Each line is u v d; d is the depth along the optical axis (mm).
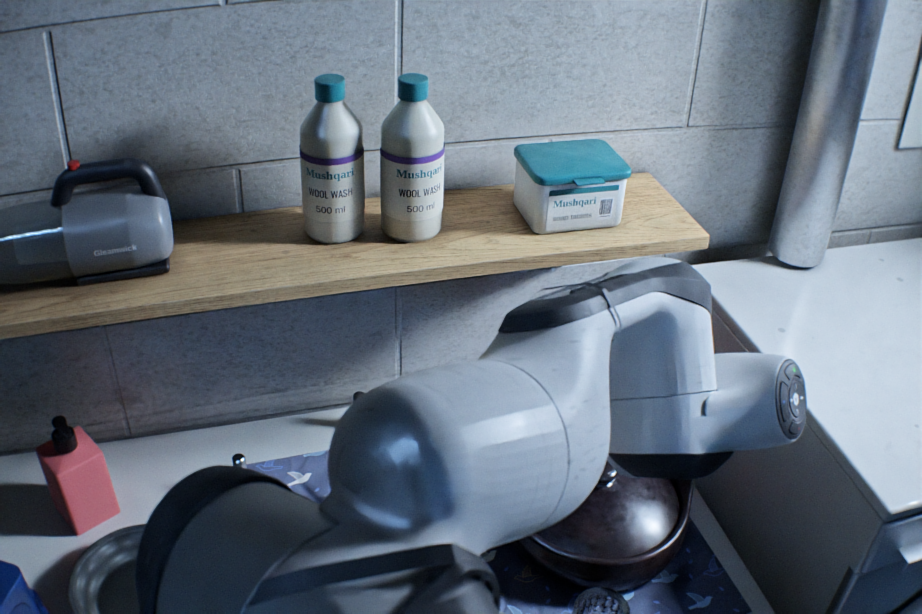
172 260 1138
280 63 1141
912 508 1048
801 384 757
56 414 1349
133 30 1056
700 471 735
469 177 1323
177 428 1434
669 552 1198
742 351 1336
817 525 1191
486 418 468
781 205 1452
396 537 439
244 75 1136
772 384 728
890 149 1524
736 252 1558
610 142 1355
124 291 1078
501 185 1337
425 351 1488
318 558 424
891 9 1349
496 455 463
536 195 1192
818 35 1279
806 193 1397
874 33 1234
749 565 1383
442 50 1195
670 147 1391
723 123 1392
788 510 1259
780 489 1275
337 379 1470
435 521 443
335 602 404
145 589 452
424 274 1150
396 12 1145
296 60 1145
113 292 1075
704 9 1264
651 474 729
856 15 1215
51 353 1285
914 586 1194
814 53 1297
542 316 585
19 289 1073
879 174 1551
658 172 1412
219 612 417
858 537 1101
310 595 407
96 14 1029
